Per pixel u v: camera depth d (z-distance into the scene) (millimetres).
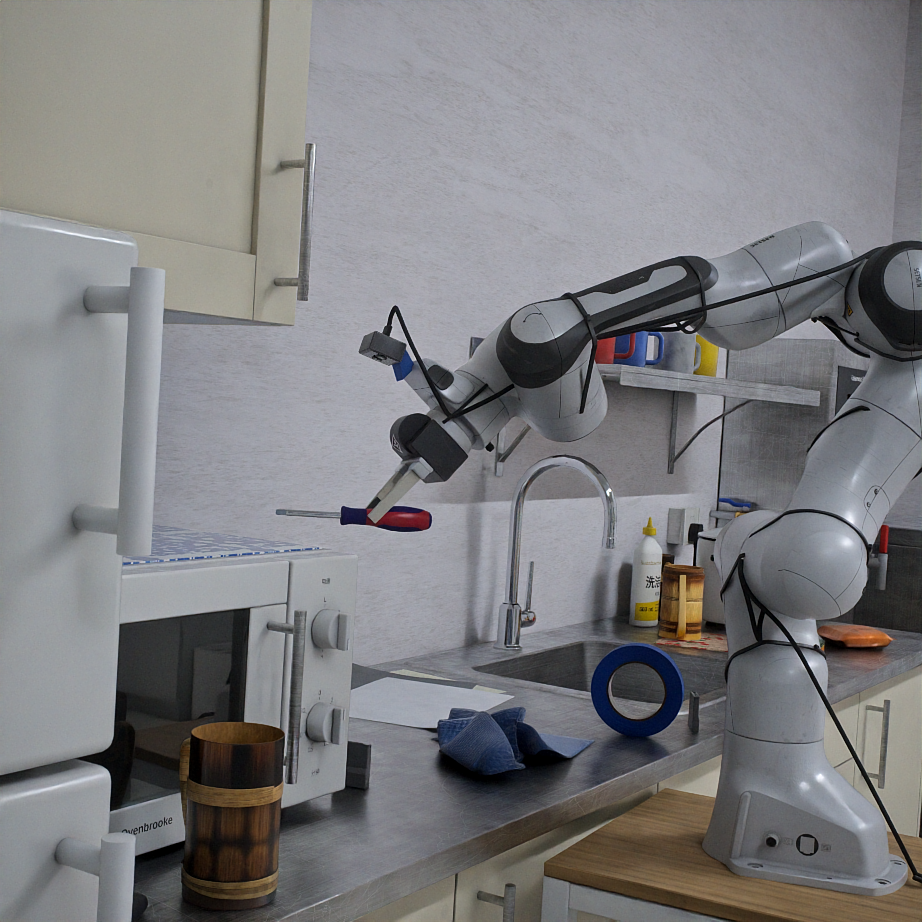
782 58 3593
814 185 3863
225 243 1454
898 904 1433
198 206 1417
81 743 936
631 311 1507
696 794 1808
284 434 2050
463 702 2020
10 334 863
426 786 1564
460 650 2439
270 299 1507
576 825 1661
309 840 1347
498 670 2378
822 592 1437
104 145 1308
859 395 1557
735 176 3393
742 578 1534
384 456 2263
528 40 2543
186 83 1390
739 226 3437
